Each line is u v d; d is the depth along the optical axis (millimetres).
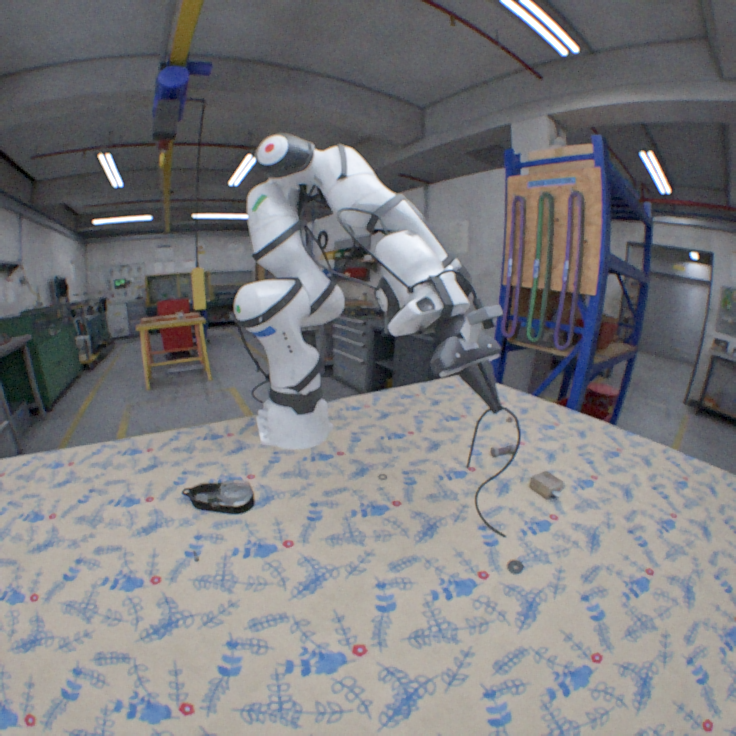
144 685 184
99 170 2912
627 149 2037
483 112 1796
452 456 678
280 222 585
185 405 2775
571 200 1060
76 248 4917
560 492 530
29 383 2224
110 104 1263
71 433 2077
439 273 421
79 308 4220
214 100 1597
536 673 213
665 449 638
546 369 2180
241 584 350
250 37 1173
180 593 320
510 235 1369
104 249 5812
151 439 701
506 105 1617
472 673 230
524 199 1289
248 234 7444
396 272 467
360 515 498
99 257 5810
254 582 356
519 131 1630
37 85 763
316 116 2024
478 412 911
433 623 301
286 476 599
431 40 1234
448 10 826
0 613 180
